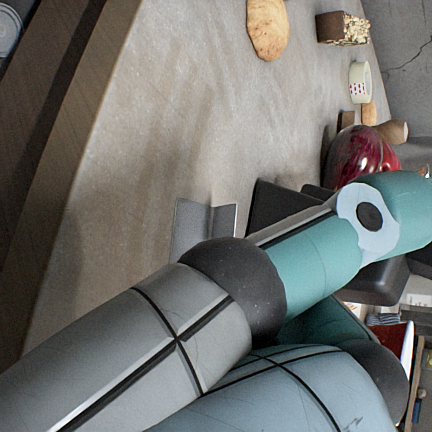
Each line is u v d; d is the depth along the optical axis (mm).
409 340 339
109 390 60
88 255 178
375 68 692
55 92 249
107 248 188
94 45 200
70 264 170
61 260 166
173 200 228
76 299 174
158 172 216
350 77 533
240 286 83
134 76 195
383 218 108
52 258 163
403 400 78
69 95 194
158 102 212
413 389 1698
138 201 204
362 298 288
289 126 363
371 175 116
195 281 80
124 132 192
